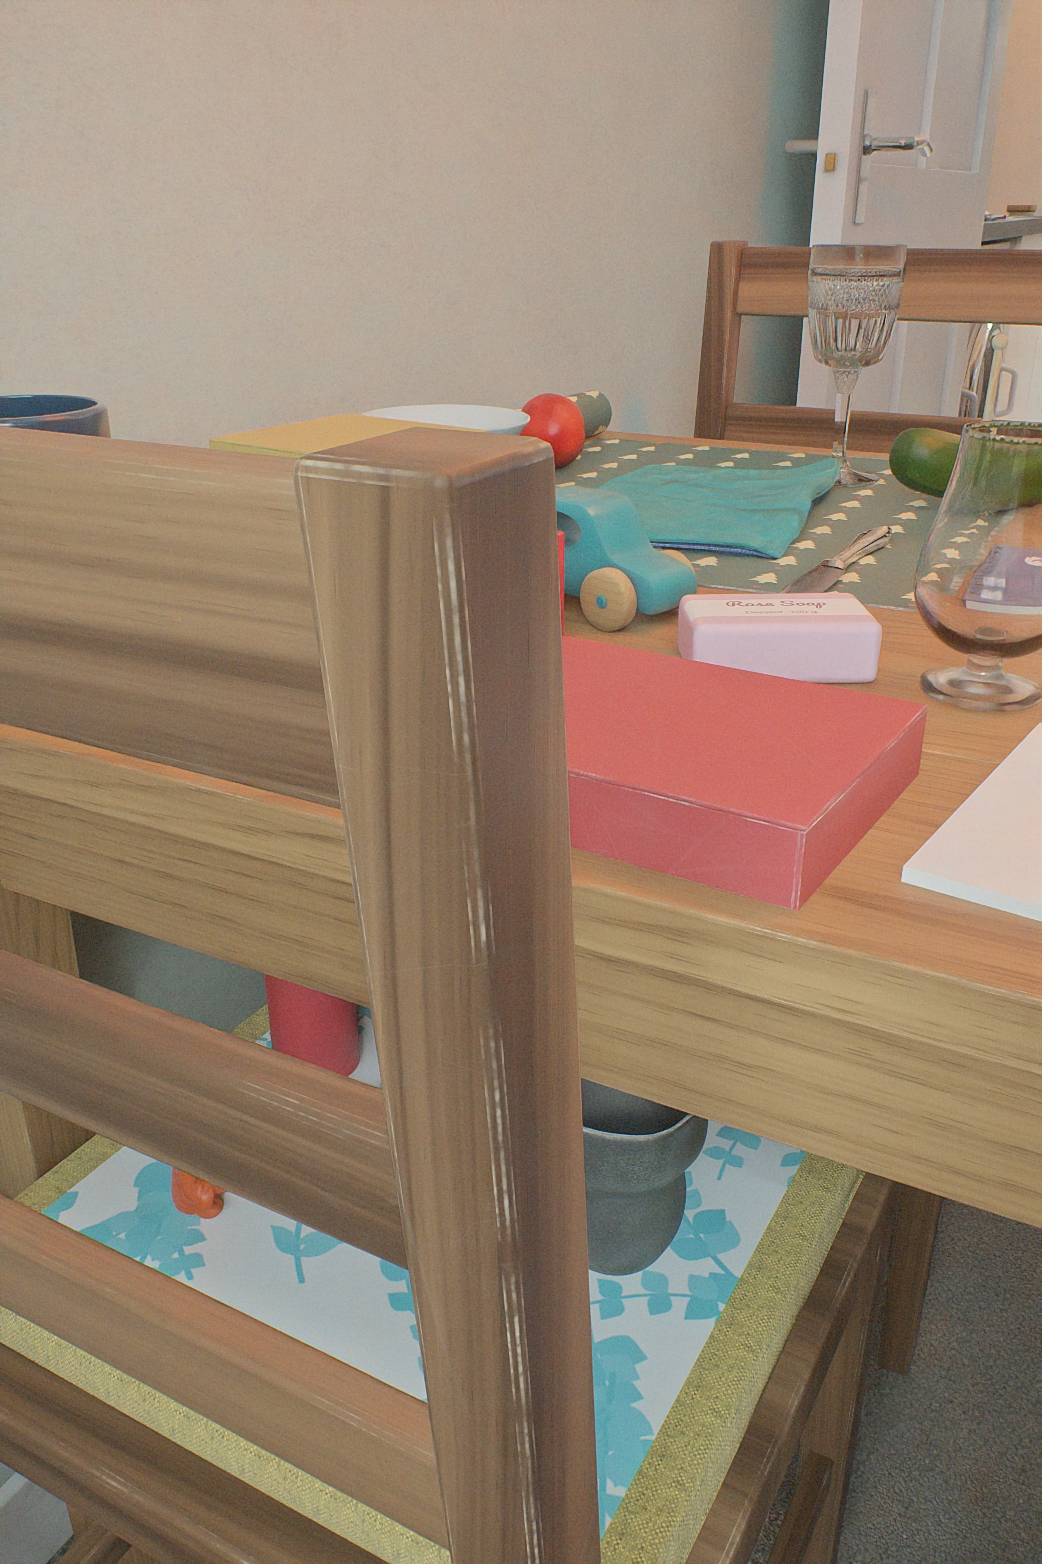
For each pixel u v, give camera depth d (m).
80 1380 0.598
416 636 0.203
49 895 0.656
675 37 1.453
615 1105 0.664
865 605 0.717
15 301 0.759
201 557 0.230
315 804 0.483
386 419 0.807
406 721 0.212
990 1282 1.246
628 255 1.458
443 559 0.194
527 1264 0.277
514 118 1.194
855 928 0.399
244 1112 0.311
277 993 0.742
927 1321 1.203
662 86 1.449
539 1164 0.271
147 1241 0.653
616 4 1.320
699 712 0.485
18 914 0.692
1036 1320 1.204
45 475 0.239
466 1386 0.302
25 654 0.268
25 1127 0.732
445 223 1.130
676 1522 0.514
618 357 1.487
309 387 1.011
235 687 0.241
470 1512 0.330
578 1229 0.301
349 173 1.002
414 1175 0.272
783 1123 0.484
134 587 0.242
